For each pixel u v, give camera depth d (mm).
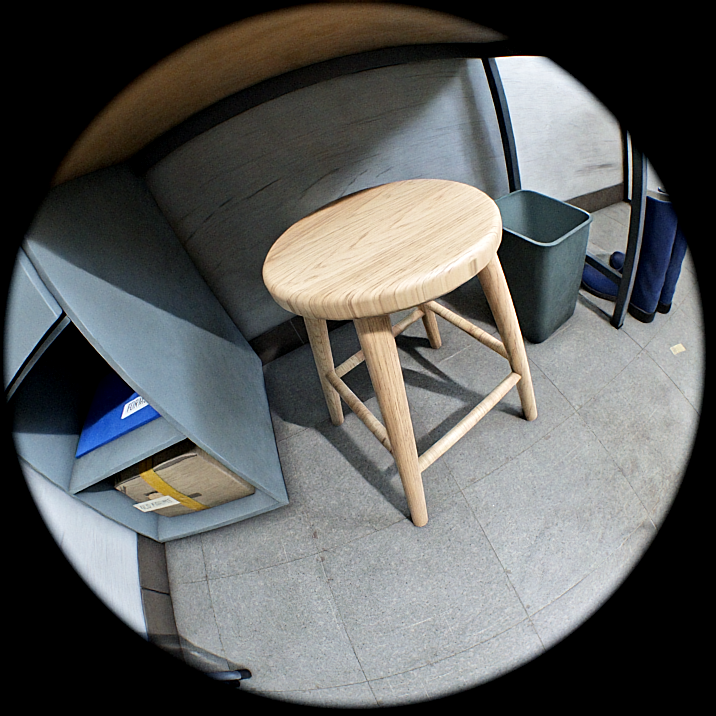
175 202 591
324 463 673
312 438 728
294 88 470
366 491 599
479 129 681
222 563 556
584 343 633
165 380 385
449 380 712
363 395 766
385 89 562
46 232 193
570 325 683
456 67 539
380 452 649
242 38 165
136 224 436
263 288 816
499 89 546
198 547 596
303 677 337
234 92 424
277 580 507
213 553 578
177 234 641
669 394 438
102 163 305
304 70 446
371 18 210
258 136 565
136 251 415
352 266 295
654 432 415
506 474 522
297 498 631
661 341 524
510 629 315
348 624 413
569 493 442
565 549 375
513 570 393
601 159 818
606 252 802
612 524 357
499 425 595
